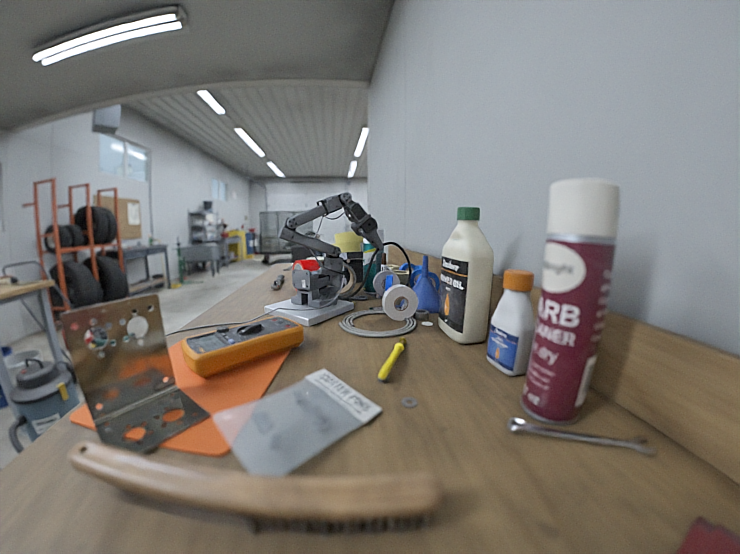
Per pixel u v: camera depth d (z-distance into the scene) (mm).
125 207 3900
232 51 1569
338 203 587
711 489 107
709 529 80
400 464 195
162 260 5198
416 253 1002
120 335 217
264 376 319
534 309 393
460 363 365
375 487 141
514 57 405
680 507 107
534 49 352
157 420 213
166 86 1850
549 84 340
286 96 4266
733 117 119
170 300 3886
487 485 169
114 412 208
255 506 124
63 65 1116
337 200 585
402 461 199
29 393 770
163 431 201
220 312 576
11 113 1319
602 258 188
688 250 184
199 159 6688
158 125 4602
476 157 592
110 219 2921
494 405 267
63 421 182
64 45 891
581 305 200
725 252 148
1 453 678
